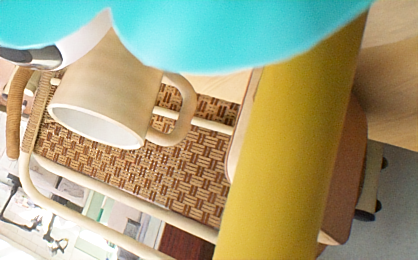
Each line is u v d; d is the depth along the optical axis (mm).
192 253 1671
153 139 237
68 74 225
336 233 215
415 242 367
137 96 204
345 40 94
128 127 198
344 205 221
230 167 189
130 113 200
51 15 71
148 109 211
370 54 195
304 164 86
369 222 437
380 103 230
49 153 626
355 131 232
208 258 1756
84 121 267
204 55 52
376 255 409
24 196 3591
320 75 92
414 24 106
